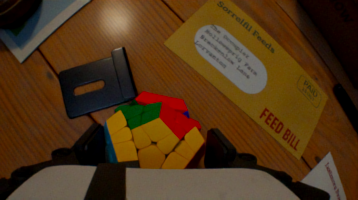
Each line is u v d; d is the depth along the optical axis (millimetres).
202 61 215
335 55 281
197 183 63
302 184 90
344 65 276
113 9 201
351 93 278
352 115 256
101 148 126
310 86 251
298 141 232
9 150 151
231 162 109
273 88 233
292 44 257
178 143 125
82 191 50
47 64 175
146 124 117
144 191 55
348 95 275
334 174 240
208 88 213
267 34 247
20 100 161
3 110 155
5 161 147
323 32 274
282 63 243
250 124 219
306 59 259
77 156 94
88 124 177
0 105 154
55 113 170
